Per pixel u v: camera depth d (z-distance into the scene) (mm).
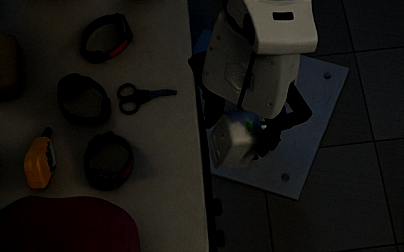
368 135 2214
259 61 875
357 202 2107
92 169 1194
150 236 1170
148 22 1389
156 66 1336
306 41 800
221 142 989
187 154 1240
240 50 881
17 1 1443
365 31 2409
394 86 2294
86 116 1294
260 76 885
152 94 1306
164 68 1333
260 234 2081
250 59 869
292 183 2139
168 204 1196
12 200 1221
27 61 1365
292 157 2182
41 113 1304
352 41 2393
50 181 1234
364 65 2342
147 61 1343
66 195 1218
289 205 2119
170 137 1259
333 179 2149
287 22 805
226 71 908
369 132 2219
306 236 2067
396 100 2268
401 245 2030
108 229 1079
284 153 2190
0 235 1122
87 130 1279
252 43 804
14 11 1430
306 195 2130
